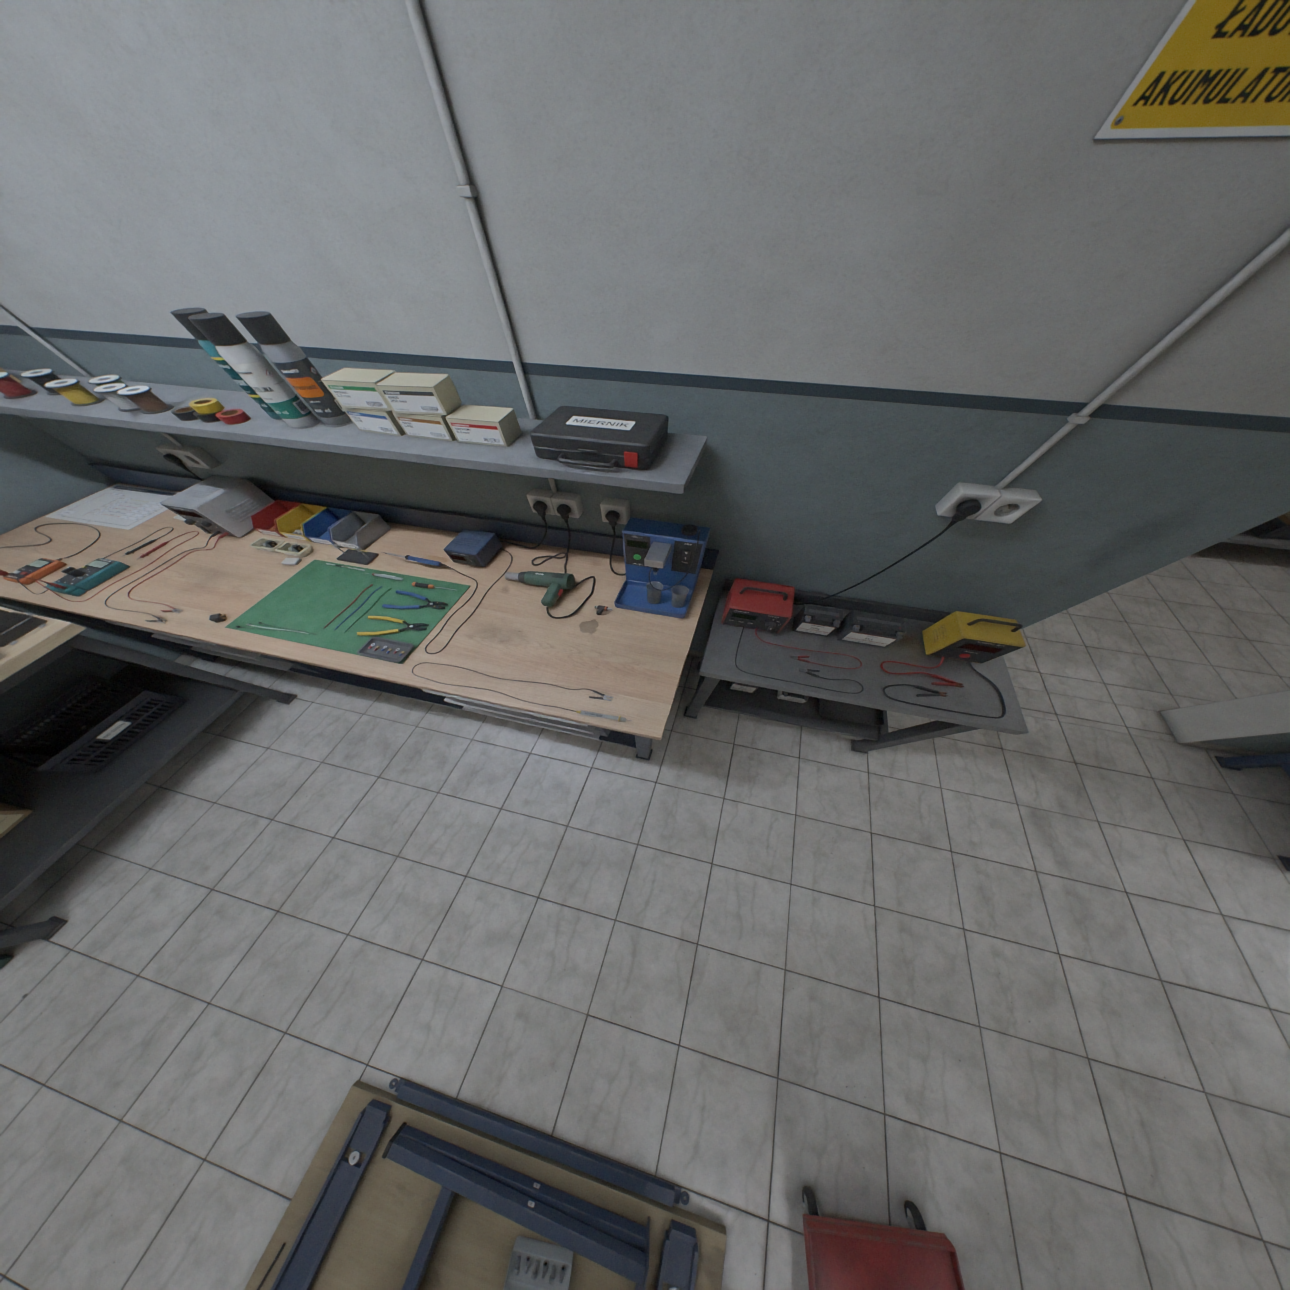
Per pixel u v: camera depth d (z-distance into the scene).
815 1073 1.076
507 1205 0.885
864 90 0.400
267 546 1.256
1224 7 0.326
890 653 1.128
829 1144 0.998
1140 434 0.631
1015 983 1.192
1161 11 0.334
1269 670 1.915
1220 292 0.466
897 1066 1.084
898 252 0.502
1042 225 0.455
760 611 1.074
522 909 1.318
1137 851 1.417
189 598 1.138
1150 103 0.371
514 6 0.400
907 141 0.422
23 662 1.045
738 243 0.527
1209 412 0.584
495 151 0.498
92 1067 1.092
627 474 0.696
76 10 0.467
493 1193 0.897
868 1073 1.076
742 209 0.497
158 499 1.479
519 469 0.727
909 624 1.198
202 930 1.287
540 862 1.406
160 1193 0.957
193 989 1.194
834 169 0.451
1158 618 2.137
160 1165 0.984
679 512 1.039
